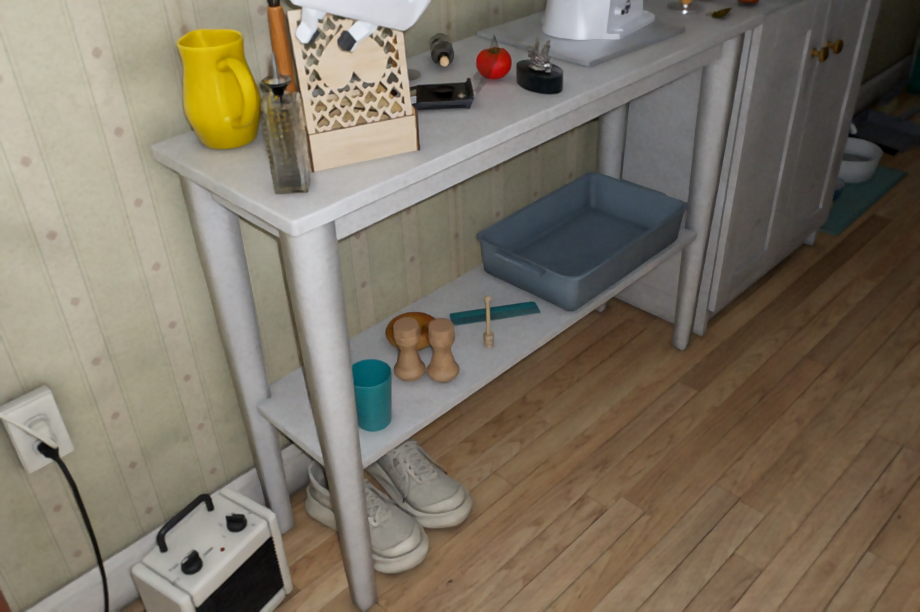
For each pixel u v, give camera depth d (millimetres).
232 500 1399
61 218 1142
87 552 1388
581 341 2082
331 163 1083
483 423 1845
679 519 1600
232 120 1116
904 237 2443
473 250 1831
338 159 1084
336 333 1124
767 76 1740
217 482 1541
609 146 1924
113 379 1298
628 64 1384
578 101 1277
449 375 1433
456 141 1144
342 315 1119
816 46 1860
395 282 1686
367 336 1573
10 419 1095
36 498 1280
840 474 1678
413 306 1651
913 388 1886
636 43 1448
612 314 2175
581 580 1491
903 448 1731
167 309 1321
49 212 1127
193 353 1390
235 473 1566
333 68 1039
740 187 1855
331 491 1308
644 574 1496
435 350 1415
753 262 2084
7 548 1276
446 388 1437
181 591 1246
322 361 1126
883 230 2482
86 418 1290
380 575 1516
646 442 1776
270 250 1425
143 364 1327
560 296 1607
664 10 1646
